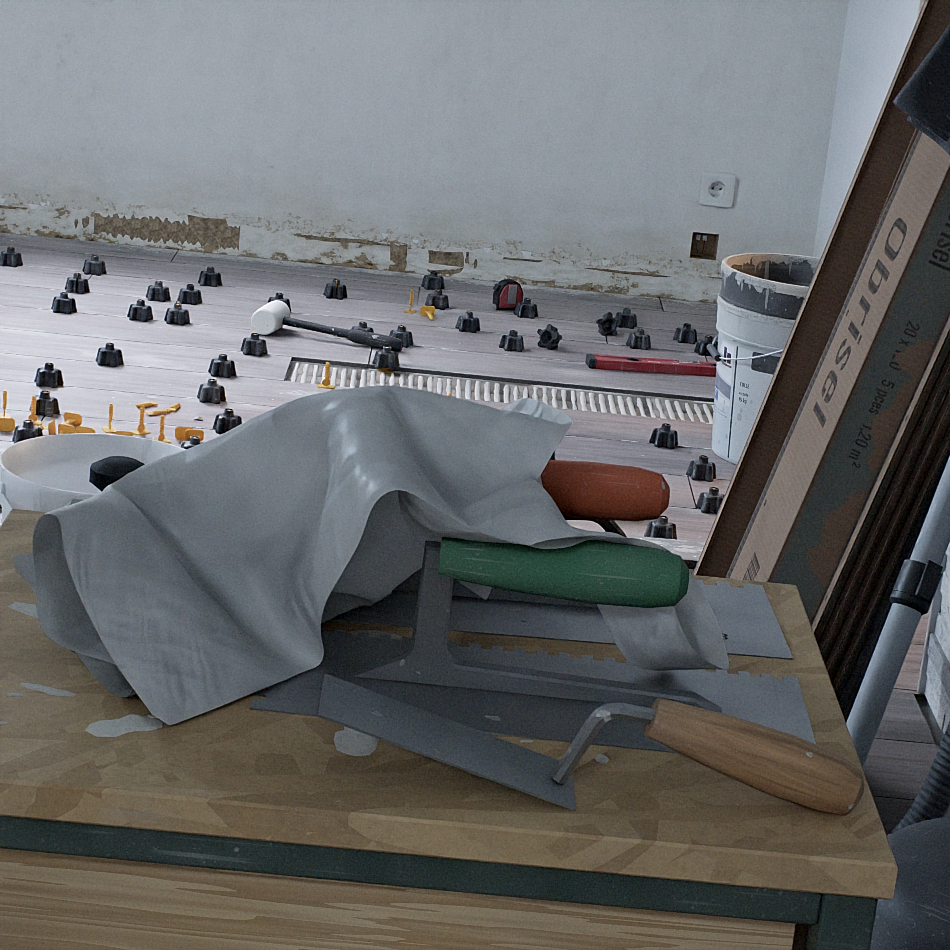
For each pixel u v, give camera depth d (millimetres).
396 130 5906
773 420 3314
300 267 5938
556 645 1300
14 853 1114
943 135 2650
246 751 1125
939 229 2688
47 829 1083
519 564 1198
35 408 4412
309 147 5919
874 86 5326
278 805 1072
